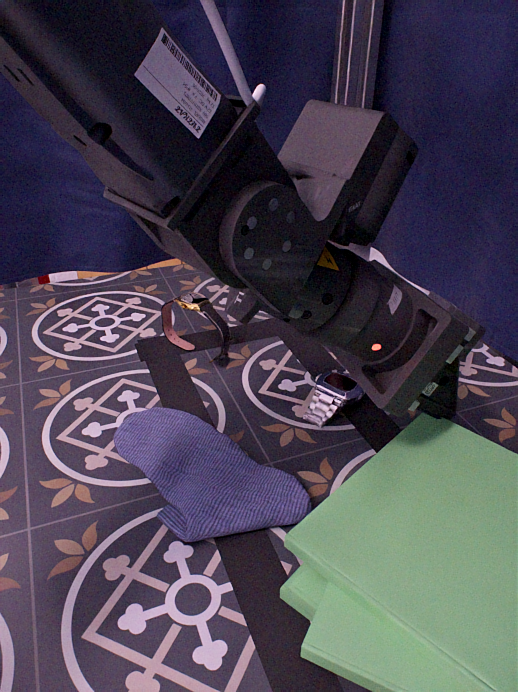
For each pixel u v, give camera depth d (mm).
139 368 547
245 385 526
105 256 721
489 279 579
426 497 363
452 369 406
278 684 298
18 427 471
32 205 674
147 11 190
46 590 344
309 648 288
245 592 344
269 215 251
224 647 315
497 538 336
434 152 631
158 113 205
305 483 421
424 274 696
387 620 296
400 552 327
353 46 655
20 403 499
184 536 373
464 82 574
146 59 195
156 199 224
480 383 533
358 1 632
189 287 699
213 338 596
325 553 326
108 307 652
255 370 547
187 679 300
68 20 173
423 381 348
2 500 404
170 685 298
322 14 687
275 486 395
